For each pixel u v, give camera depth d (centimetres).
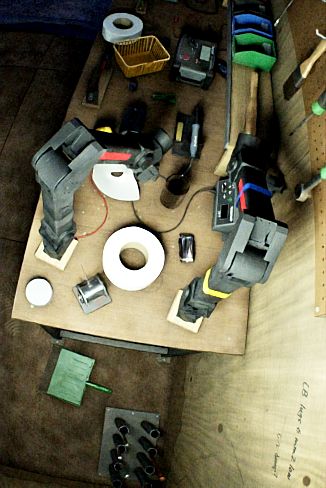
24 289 93.2
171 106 121.0
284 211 92.7
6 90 214.2
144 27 133.0
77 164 60.5
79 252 99.4
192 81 123.5
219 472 93.9
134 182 107.5
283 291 85.4
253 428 82.5
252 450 79.3
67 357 172.6
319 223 70.6
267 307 92.3
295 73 77.6
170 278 102.0
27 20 239.0
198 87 126.4
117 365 176.6
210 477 99.1
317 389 61.6
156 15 137.2
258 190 68.2
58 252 88.3
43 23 240.1
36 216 100.1
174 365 181.8
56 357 171.3
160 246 98.6
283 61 104.9
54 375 168.4
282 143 99.9
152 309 98.3
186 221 108.3
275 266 92.5
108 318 95.3
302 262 78.9
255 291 102.2
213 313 101.2
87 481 153.7
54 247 89.8
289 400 70.3
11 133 205.0
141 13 133.5
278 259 91.5
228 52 113.8
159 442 167.4
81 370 172.0
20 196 194.0
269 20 115.3
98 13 253.8
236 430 91.7
